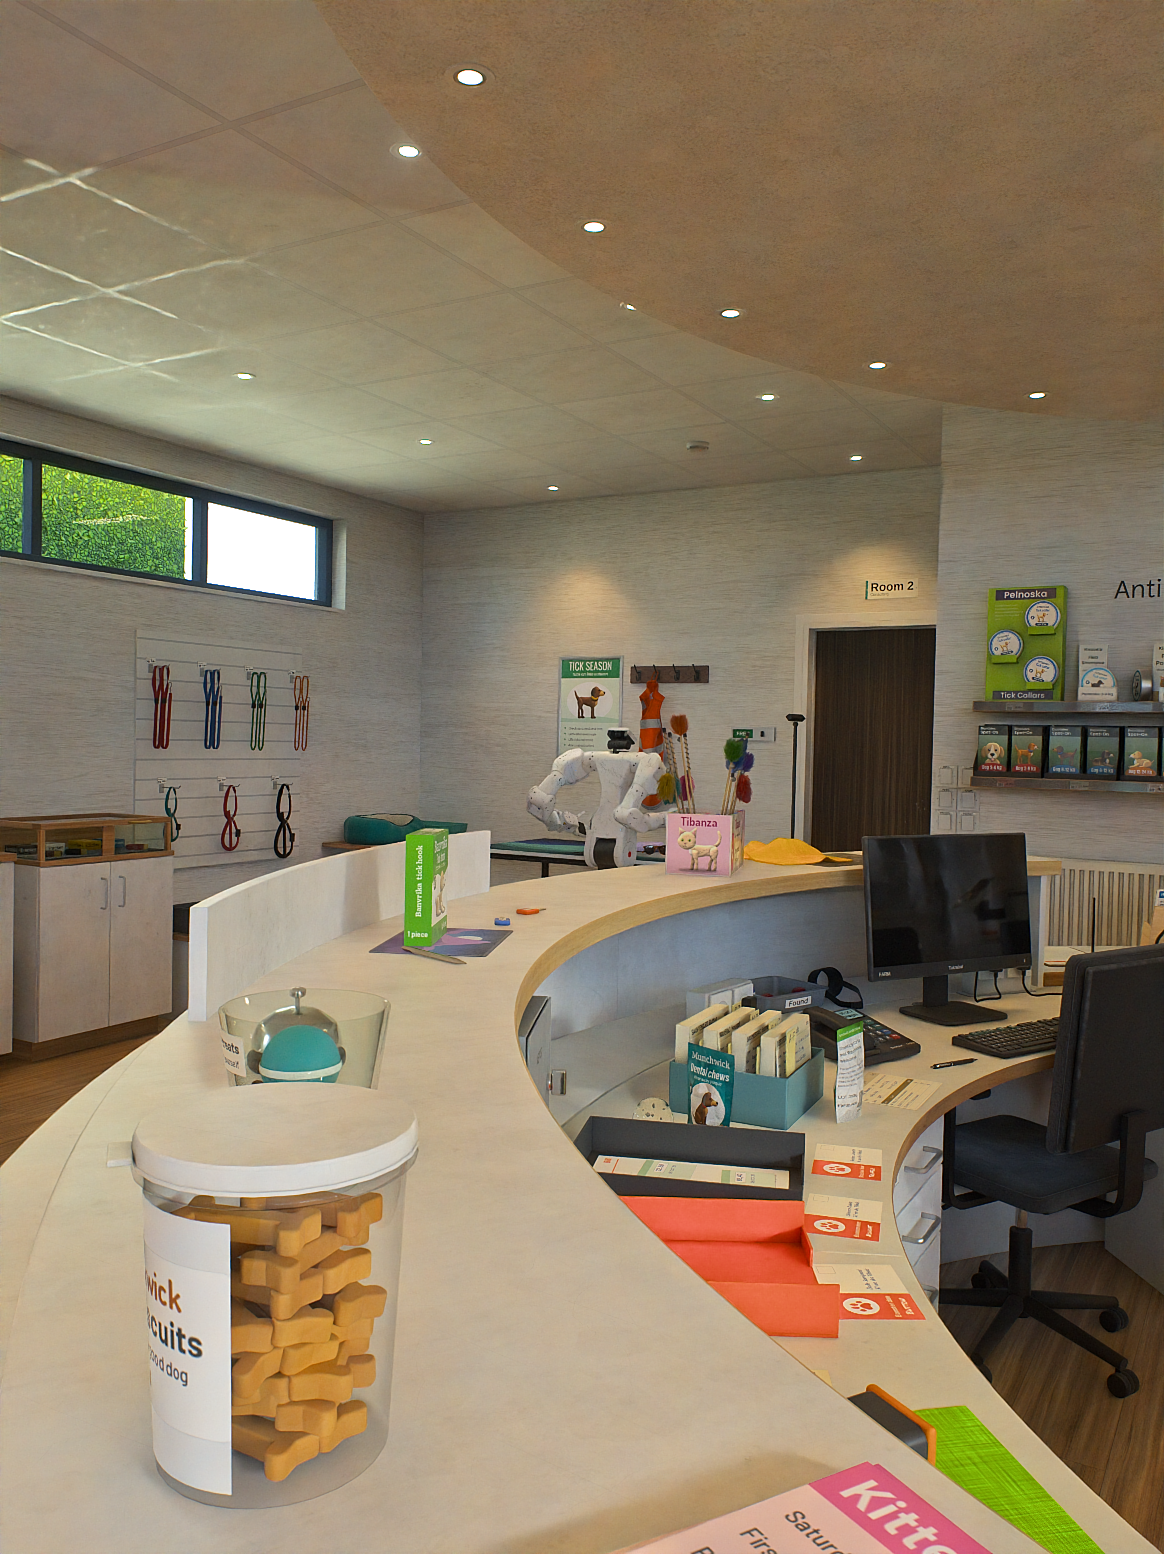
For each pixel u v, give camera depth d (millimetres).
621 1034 2747
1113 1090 2598
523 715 7570
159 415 5616
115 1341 601
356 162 3094
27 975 5095
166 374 4968
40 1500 476
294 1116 521
